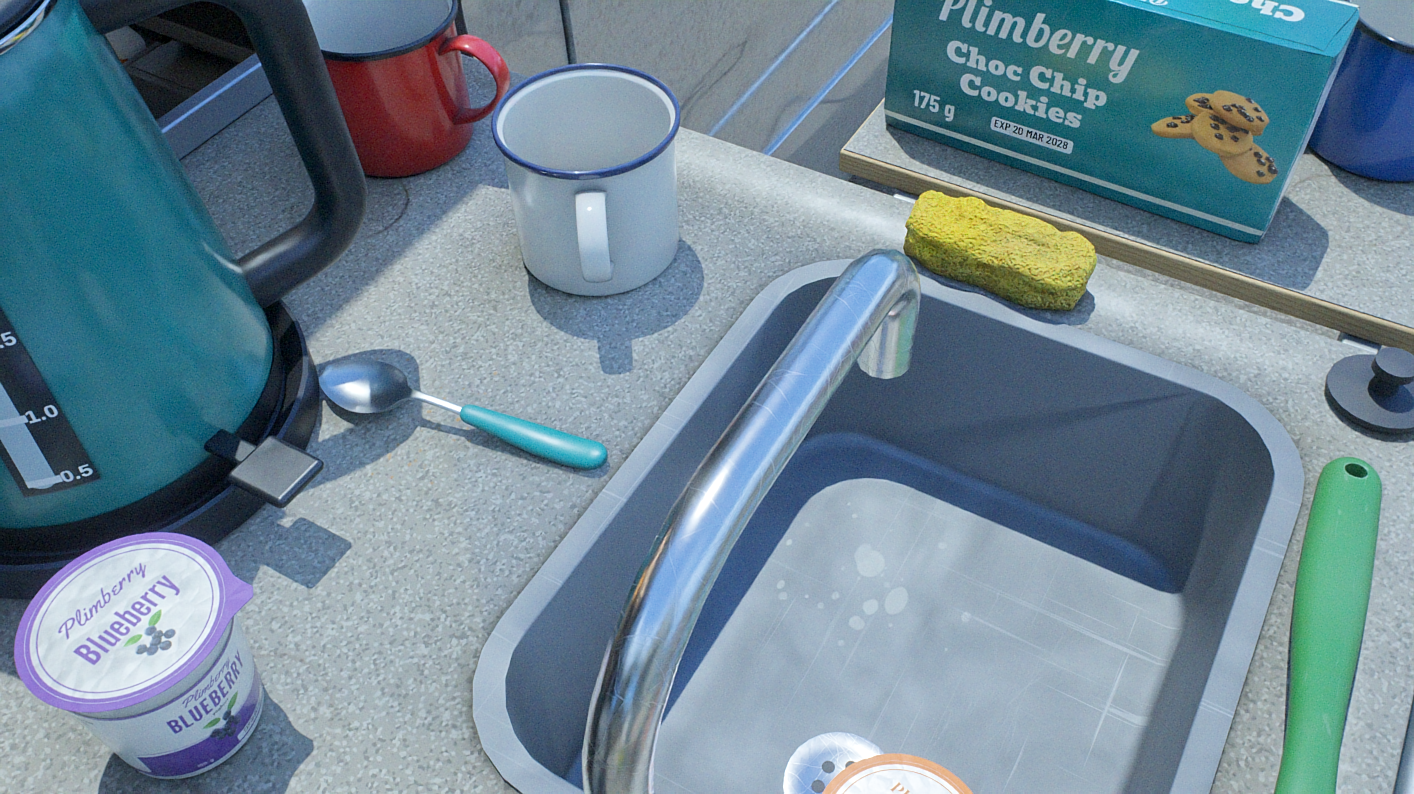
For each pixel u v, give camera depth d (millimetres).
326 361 583
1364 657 467
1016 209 657
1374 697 456
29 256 414
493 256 632
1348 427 543
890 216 647
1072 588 624
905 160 684
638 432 549
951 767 561
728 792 555
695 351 583
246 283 527
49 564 480
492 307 606
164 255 458
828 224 643
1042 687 587
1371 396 544
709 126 1329
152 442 477
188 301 473
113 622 409
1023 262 581
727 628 612
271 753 450
